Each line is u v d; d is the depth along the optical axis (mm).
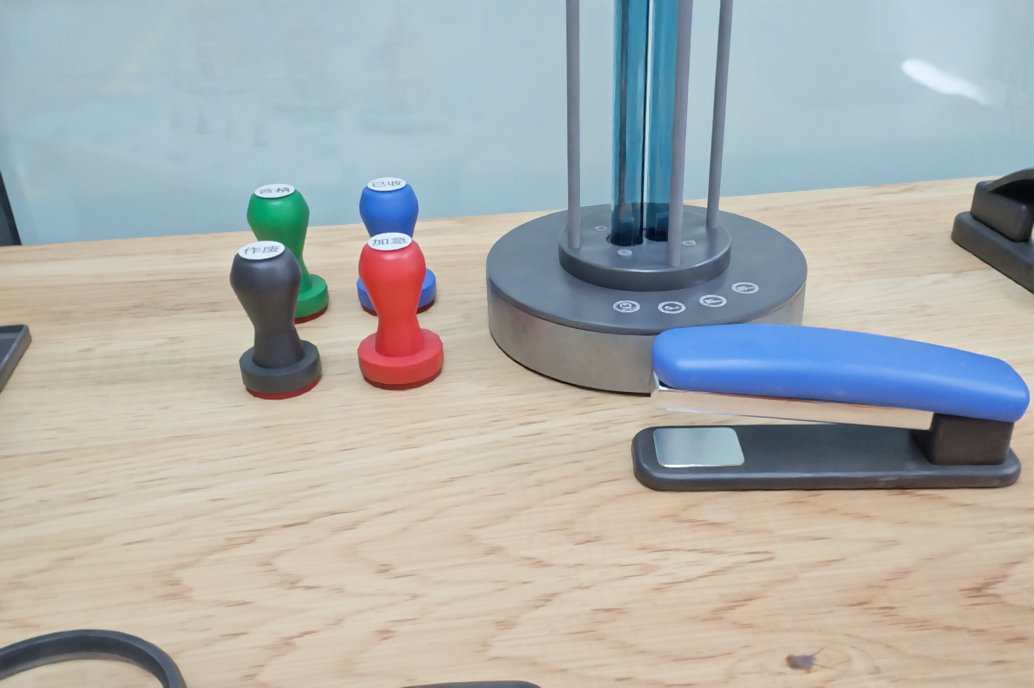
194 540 386
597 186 727
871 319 530
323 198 702
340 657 333
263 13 642
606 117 705
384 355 477
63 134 659
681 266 480
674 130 453
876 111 733
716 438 421
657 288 481
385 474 419
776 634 339
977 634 338
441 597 356
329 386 481
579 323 457
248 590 362
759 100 716
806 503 398
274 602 356
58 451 439
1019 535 381
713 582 360
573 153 481
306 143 683
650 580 362
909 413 399
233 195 692
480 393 473
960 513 392
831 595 354
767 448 417
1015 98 744
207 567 373
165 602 358
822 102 723
